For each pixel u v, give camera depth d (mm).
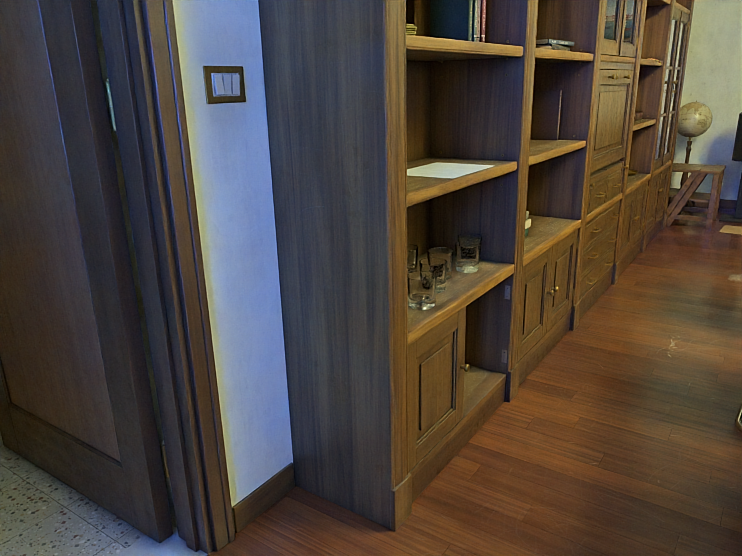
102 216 1307
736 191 5365
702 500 1697
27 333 1706
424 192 1484
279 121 1451
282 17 1362
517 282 2117
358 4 1242
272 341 1624
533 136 2685
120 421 1516
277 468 1730
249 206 1474
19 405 1883
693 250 4155
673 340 2737
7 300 1722
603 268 3261
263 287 1561
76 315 1513
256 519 1667
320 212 1455
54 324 1595
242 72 1382
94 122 1247
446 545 1556
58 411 1730
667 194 4679
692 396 2252
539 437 2017
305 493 1769
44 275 1552
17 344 1766
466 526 1620
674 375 2414
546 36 2574
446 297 1769
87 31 1205
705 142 5399
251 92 1421
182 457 1464
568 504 1695
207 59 1301
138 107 1213
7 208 1568
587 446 1961
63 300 1530
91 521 1676
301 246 1522
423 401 1680
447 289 1837
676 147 5541
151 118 1208
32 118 1377
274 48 1399
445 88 2043
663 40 3715
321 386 1621
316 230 1479
